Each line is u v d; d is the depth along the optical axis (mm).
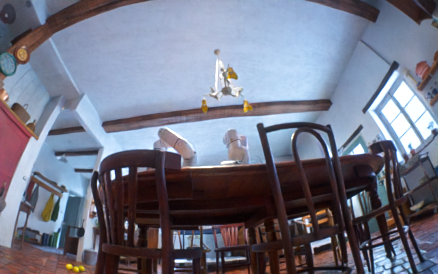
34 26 1476
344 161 631
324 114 4087
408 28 1118
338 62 2833
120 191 534
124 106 3462
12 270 614
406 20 1090
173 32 2337
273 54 2747
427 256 293
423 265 261
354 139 2992
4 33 1346
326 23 2142
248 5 2031
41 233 3017
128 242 468
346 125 3236
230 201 901
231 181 720
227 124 4281
